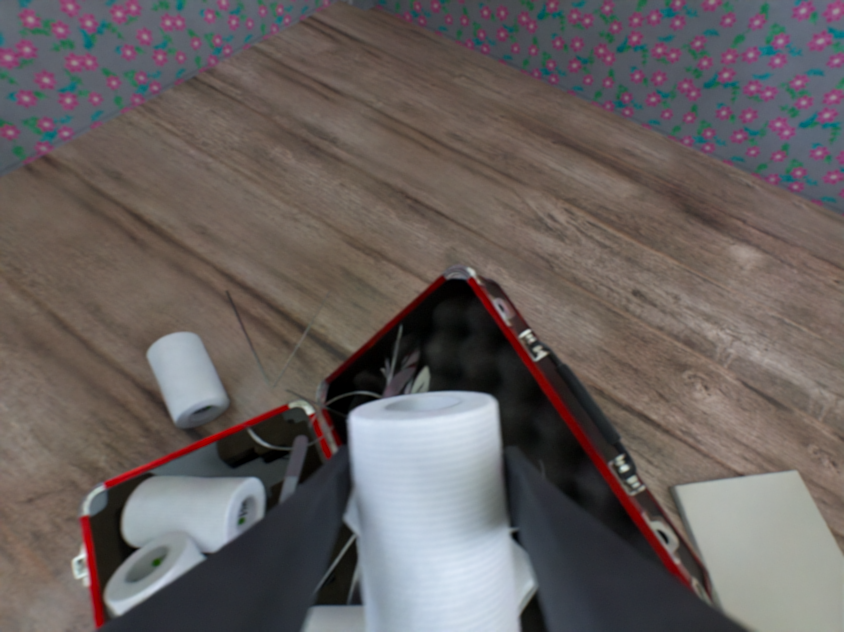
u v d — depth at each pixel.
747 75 0.573
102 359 0.404
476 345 0.321
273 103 0.628
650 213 0.585
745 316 0.508
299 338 0.436
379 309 0.463
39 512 0.336
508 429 0.305
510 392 0.306
